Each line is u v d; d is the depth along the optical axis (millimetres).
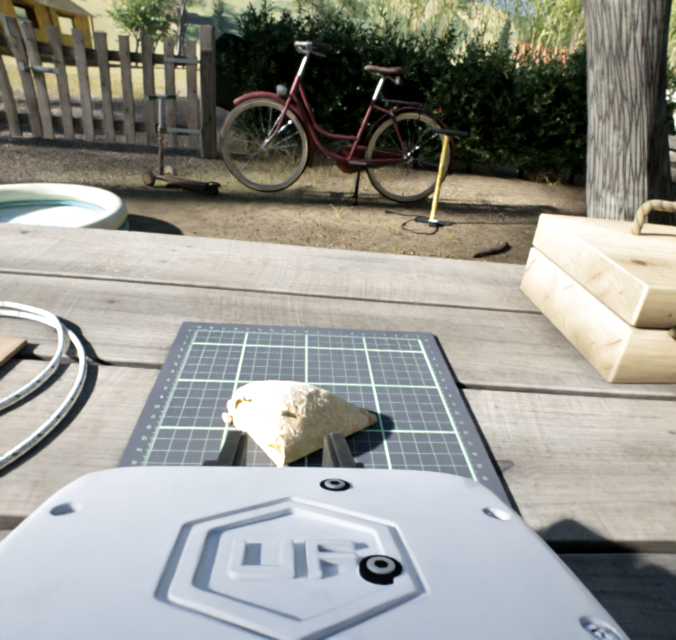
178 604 61
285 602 64
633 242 464
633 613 222
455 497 103
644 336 382
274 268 545
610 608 223
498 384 386
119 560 69
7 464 261
